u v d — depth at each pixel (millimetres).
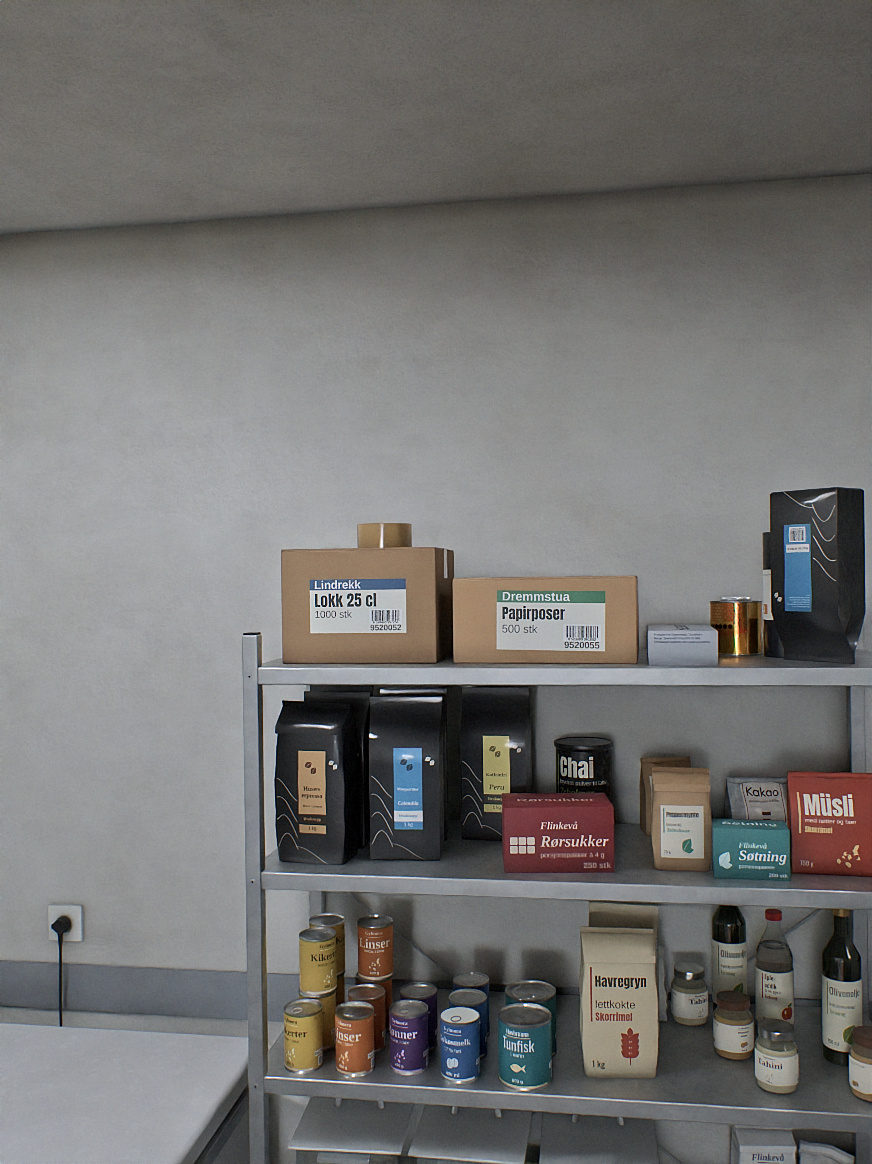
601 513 2256
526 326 2278
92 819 2444
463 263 2299
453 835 2154
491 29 1570
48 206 2288
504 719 2106
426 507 2316
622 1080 1873
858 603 1819
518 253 2280
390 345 2326
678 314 2228
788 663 1835
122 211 2326
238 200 2268
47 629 2459
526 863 1875
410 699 2006
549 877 1847
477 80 1732
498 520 2291
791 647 1898
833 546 1782
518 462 2283
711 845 1863
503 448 2288
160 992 2416
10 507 2471
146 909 2425
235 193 2226
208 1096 2015
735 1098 1804
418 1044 1909
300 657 1966
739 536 2211
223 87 1744
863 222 2168
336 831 1939
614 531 2252
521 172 2132
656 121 1899
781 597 1863
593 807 1871
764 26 1573
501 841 2100
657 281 2234
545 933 2281
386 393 2328
